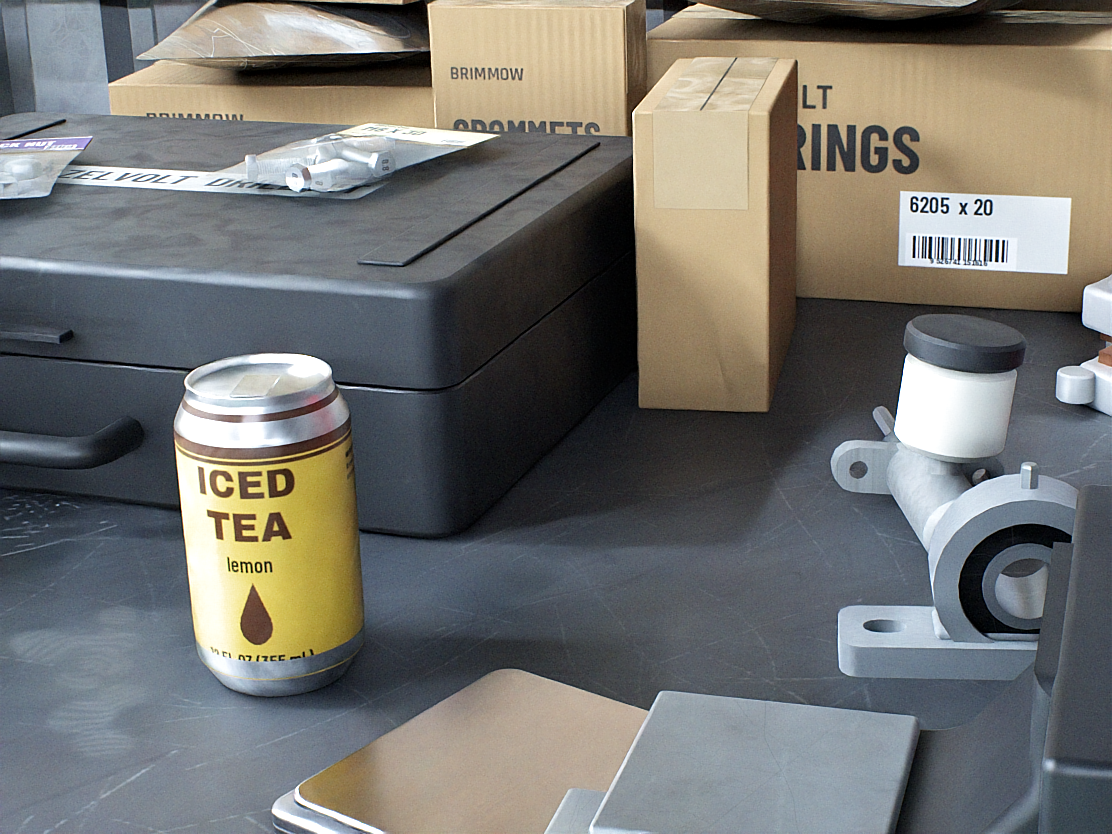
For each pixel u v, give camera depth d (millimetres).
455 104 1213
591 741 702
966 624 771
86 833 688
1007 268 1221
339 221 993
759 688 772
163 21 1818
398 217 997
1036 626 767
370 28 1333
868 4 1138
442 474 905
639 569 881
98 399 954
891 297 1250
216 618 765
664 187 1035
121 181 1093
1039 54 1174
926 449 872
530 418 986
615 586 865
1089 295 1040
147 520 953
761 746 498
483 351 921
